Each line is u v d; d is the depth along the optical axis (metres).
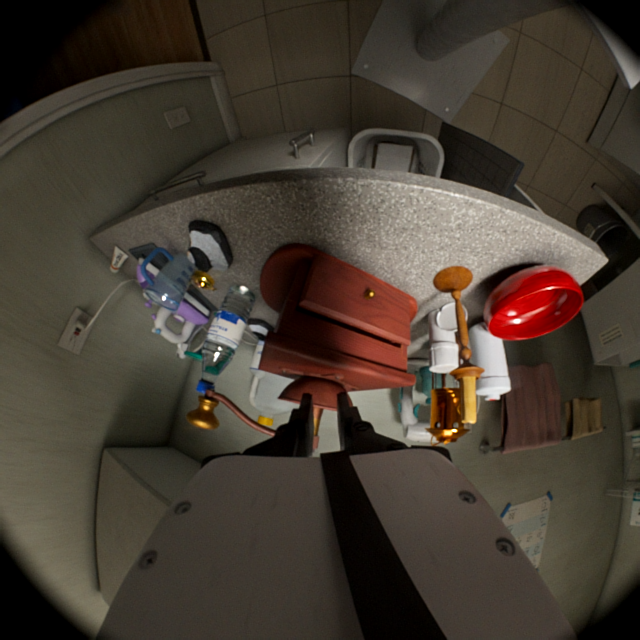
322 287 0.208
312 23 0.212
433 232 0.183
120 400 0.369
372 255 0.234
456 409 0.301
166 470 0.362
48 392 0.148
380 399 0.628
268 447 0.081
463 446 0.518
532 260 0.167
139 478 0.257
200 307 0.422
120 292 0.370
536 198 0.617
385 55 0.311
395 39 0.244
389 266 0.245
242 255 0.269
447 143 0.514
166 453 0.463
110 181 0.240
